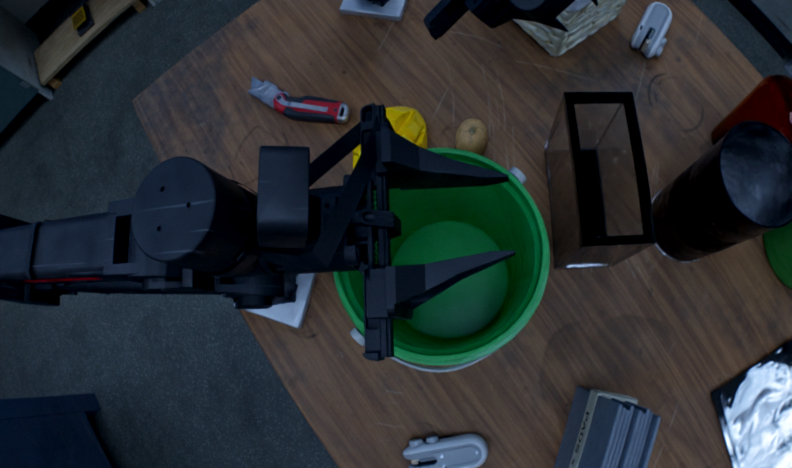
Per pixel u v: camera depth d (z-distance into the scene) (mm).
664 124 567
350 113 640
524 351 544
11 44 1703
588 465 386
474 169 306
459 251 576
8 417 1096
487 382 544
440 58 636
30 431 1146
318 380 576
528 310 361
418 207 518
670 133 564
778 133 351
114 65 1844
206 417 1465
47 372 1604
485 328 532
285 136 649
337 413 564
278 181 233
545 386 532
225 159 658
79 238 353
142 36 1848
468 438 508
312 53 671
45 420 1235
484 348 361
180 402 1489
